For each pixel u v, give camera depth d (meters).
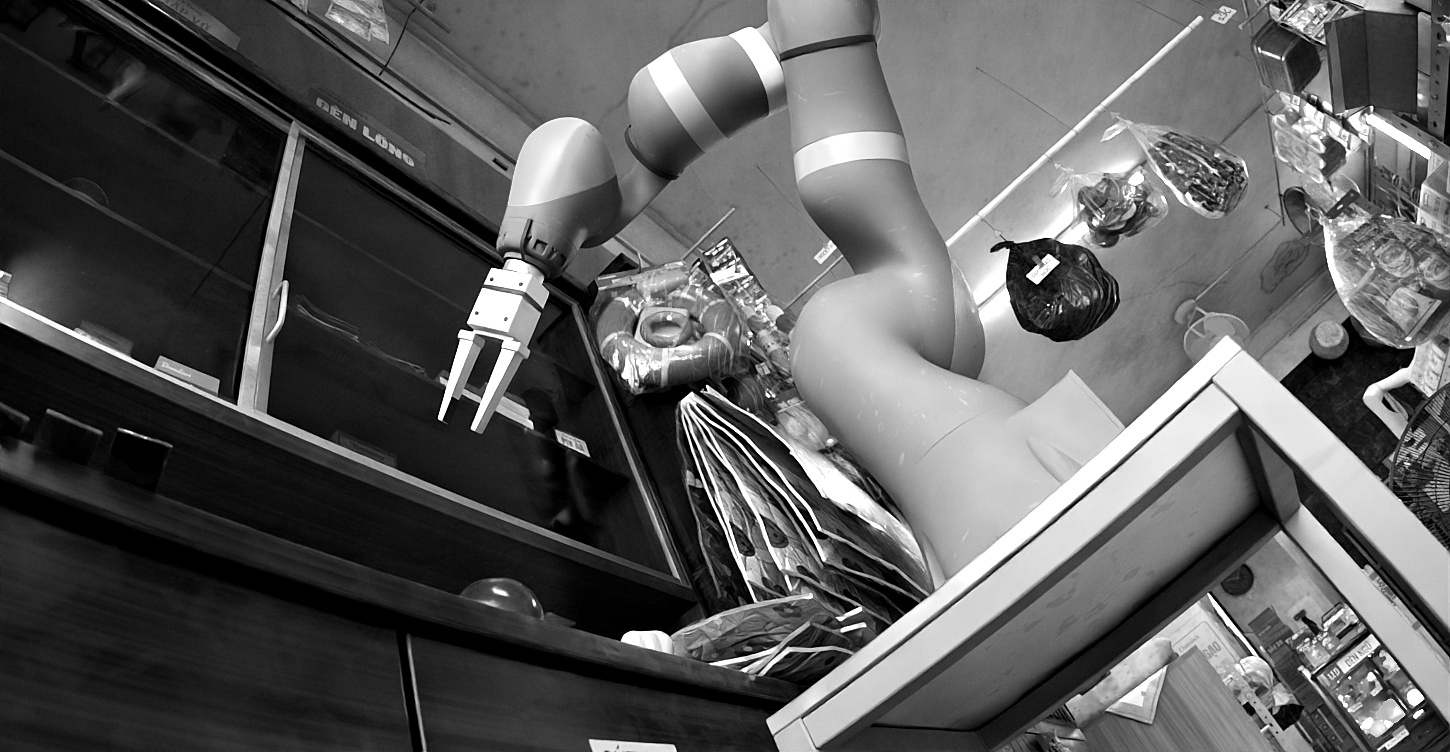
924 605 0.566
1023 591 0.522
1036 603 0.626
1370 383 4.523
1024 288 2.269
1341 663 3.819
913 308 0.843
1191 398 0.490
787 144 2.781
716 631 0.879
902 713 0.688
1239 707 2.330
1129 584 0.698
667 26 2.327
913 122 2.903
